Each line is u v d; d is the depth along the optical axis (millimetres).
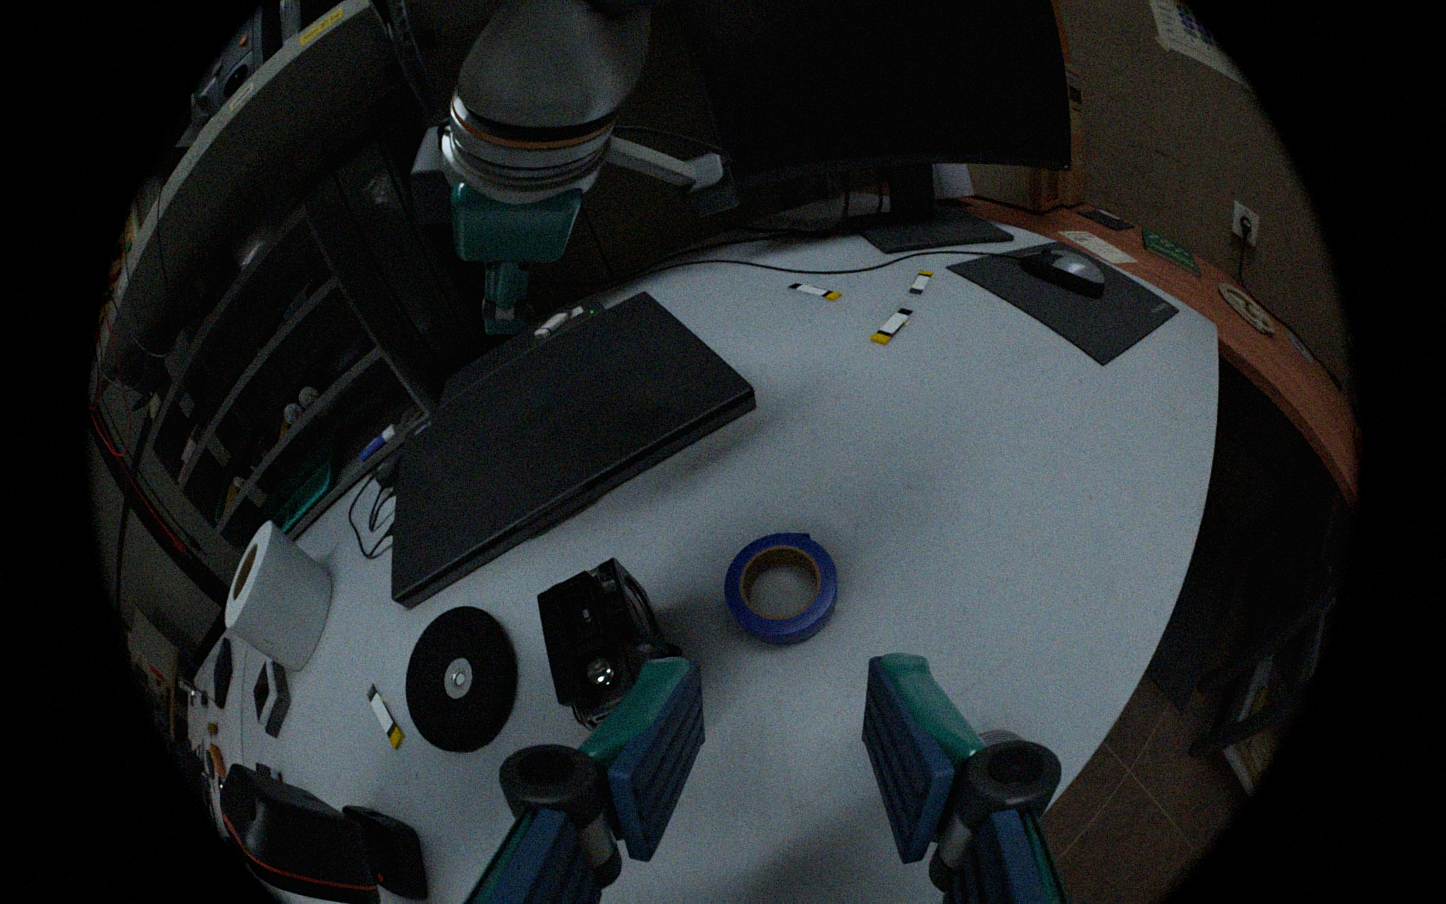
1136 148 379
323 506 406
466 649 209
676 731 63
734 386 305
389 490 390
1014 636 149
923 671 66
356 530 348
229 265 234
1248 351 184
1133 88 258
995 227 474
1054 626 143
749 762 146
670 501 272
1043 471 206
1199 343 216
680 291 532
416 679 189
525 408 350
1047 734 108
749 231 674
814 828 115
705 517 255
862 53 313
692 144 138
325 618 258
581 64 62
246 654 227
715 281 527
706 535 245
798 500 247
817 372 331
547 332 444
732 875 104
